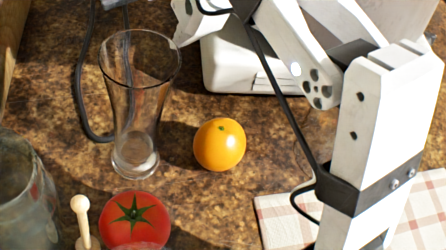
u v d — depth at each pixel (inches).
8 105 17.92
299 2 9.85
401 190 8.42
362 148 7.14
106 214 13.40
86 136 17.29
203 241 14.63
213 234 14.84
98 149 16.93
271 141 17.86
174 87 19.47
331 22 9.39
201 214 15.37
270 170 16.88
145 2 23.34
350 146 7.43
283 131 18.26
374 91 6.65
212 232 14.89
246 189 16.22
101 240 14.32
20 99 18.21
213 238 14.73
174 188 16.04
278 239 14.70
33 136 17.01
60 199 15.25
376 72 6.78
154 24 22.20
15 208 14.74
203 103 18.98
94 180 15.96
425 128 7.81
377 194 7.78
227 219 15.29
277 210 15.52
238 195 16.02
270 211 15.49
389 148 7.30
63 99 18.45
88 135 17.13
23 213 14.65
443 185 16.40
